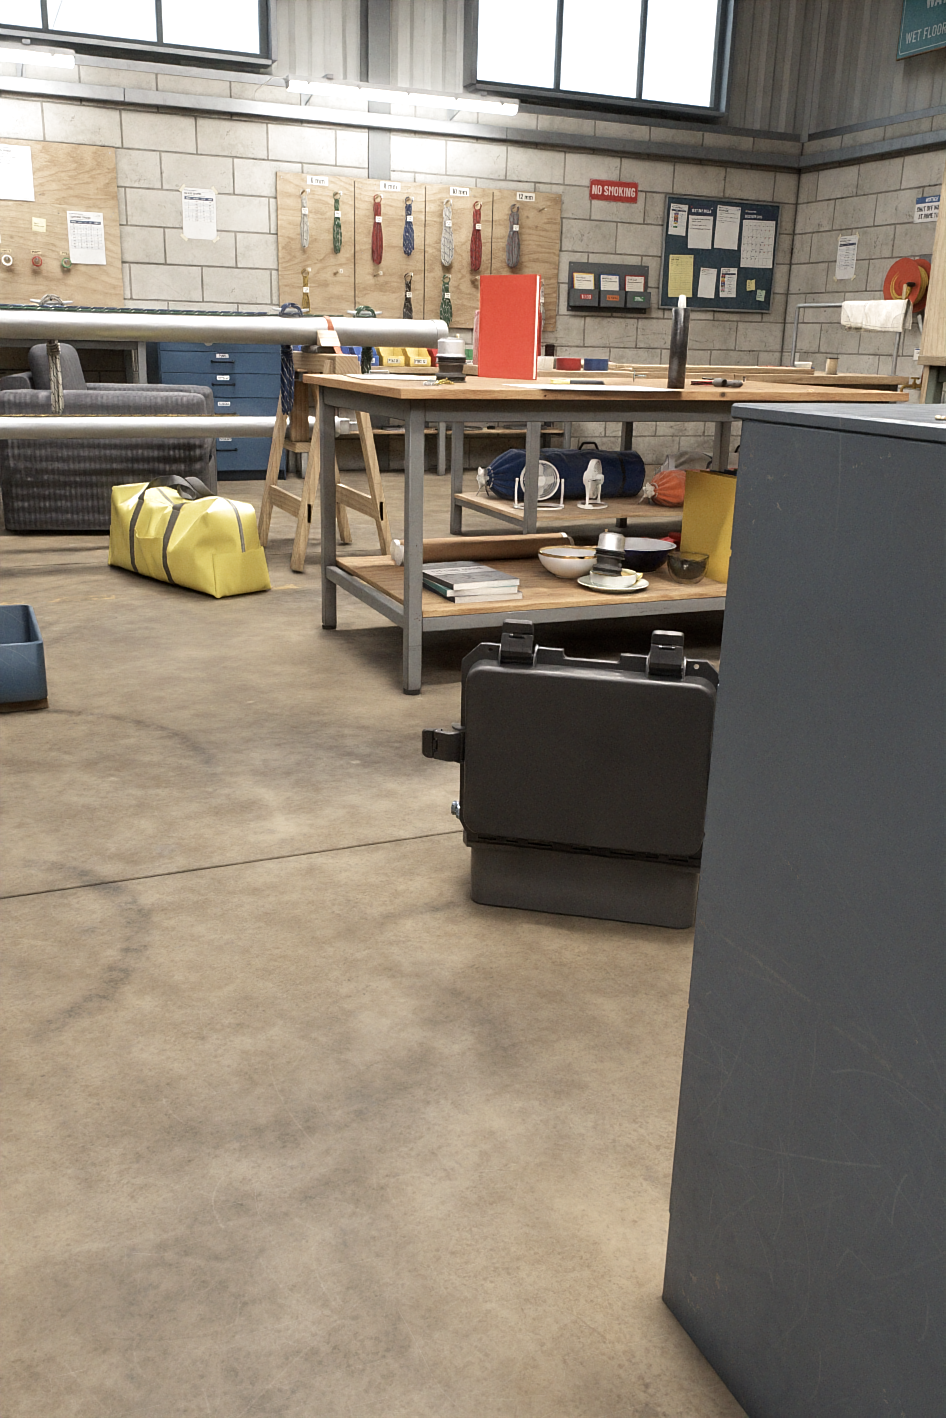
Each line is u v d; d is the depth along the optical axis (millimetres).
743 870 992
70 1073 1533
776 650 923
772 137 8924
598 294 8651
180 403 5345
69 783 2503
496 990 1754
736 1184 1049
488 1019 1679
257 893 2036
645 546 3847
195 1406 1064
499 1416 1062
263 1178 1352
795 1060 951
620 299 8690
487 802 1894
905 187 8094
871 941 854
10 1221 1277
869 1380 904
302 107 7461
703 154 8620
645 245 8730
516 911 1998
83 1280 1201
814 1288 957
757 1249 1028
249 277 7703
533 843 1946
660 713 1783
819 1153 934
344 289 7942
